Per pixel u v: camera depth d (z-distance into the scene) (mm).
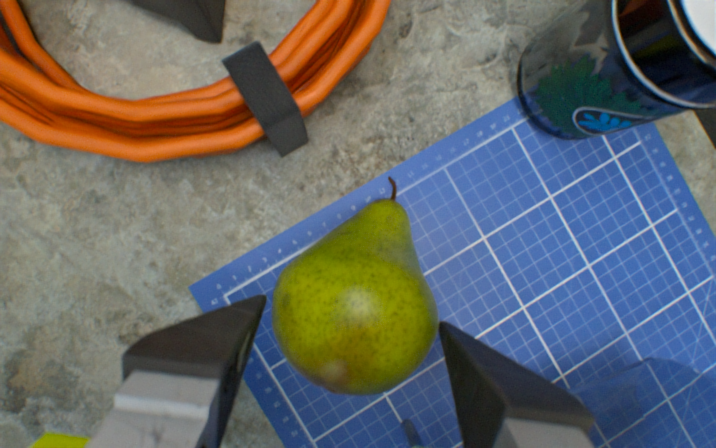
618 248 210
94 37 188
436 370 200
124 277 189
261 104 139
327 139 199
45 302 186
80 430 187
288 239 194
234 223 194
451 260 201
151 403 81
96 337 188
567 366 207
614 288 210
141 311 190
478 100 206
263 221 195
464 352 124
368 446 197
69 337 186
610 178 210
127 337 189
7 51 160
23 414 184
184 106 145
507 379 106
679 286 214
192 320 111
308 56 152
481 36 207
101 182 188
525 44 209
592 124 172
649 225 212
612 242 210
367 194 198
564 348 207
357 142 200
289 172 197
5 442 183
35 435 185
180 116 146
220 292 190
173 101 146
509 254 204
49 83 141
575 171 208
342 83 200
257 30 196
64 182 187
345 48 149
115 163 189
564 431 93
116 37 189
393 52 202
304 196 197
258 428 195
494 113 204
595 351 209
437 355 200
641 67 129
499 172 204
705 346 215
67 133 141
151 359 87
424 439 200
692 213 215
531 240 206
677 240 214
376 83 201
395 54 202
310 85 164
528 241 206
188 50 193
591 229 209
